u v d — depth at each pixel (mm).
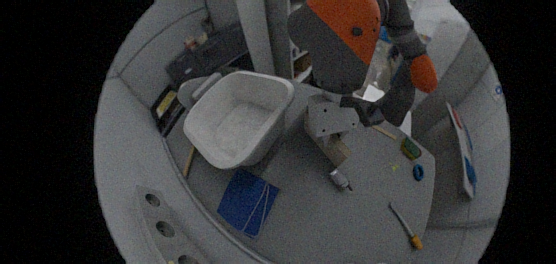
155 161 221
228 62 665
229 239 257
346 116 237
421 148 400
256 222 300
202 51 421
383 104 575
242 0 315
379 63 2347
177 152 396
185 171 332
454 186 431
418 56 210
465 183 227
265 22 657
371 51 118
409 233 252
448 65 328
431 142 986
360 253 259
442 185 604
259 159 361
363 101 156
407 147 367
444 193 536
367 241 274
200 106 325
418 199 311
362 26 81
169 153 382
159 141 346
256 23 600
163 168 250
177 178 302
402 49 246
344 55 123
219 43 488
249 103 483
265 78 337
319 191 347
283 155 392
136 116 181
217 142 409
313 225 306
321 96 223
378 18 71
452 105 566
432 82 237
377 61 2394
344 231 295
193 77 484
